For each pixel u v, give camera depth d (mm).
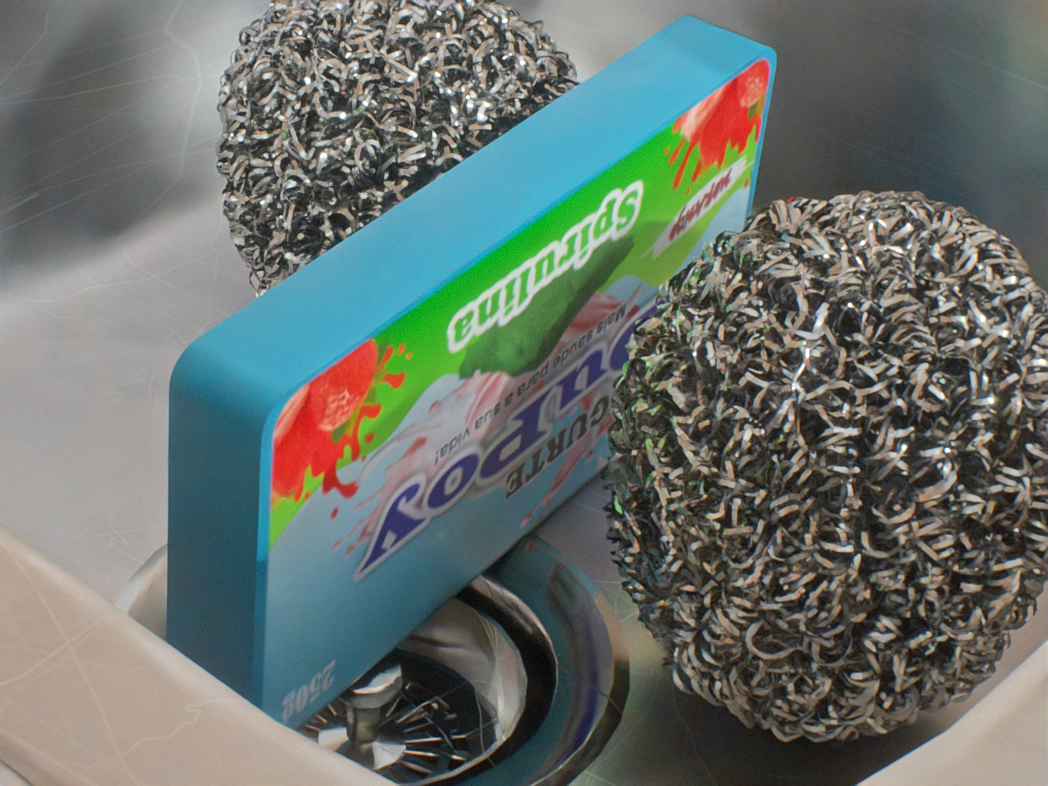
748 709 380
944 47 487
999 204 488
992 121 484
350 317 370
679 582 376
